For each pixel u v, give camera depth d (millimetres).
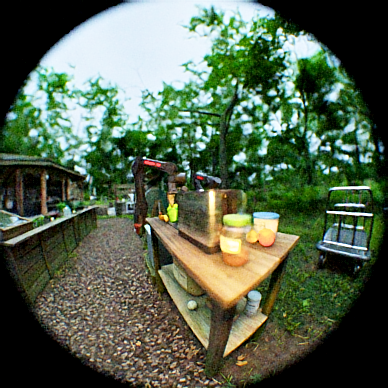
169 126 10246
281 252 314
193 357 358
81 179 7241
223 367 277
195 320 455
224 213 401
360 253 461
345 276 544
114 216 4758
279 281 396
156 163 747
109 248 1803
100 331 427
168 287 727
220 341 221
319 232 1710
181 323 620
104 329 454
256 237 424
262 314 422
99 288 857
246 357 310
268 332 436
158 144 20438
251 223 3297
